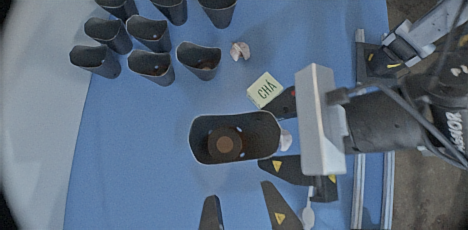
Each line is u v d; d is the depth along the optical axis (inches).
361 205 21.52
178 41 25.96
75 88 22.66
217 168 23.06
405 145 6.59
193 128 10.29
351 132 7.63
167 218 22.02
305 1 27.10
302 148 7.09
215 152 14.12
